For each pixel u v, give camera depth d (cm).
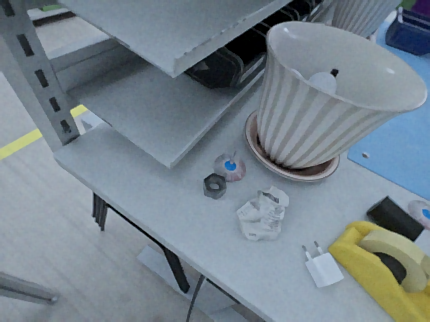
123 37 17.8
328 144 26.6
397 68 28.6
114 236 114.5
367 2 62.9
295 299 25.0
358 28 68.5
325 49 33.4
